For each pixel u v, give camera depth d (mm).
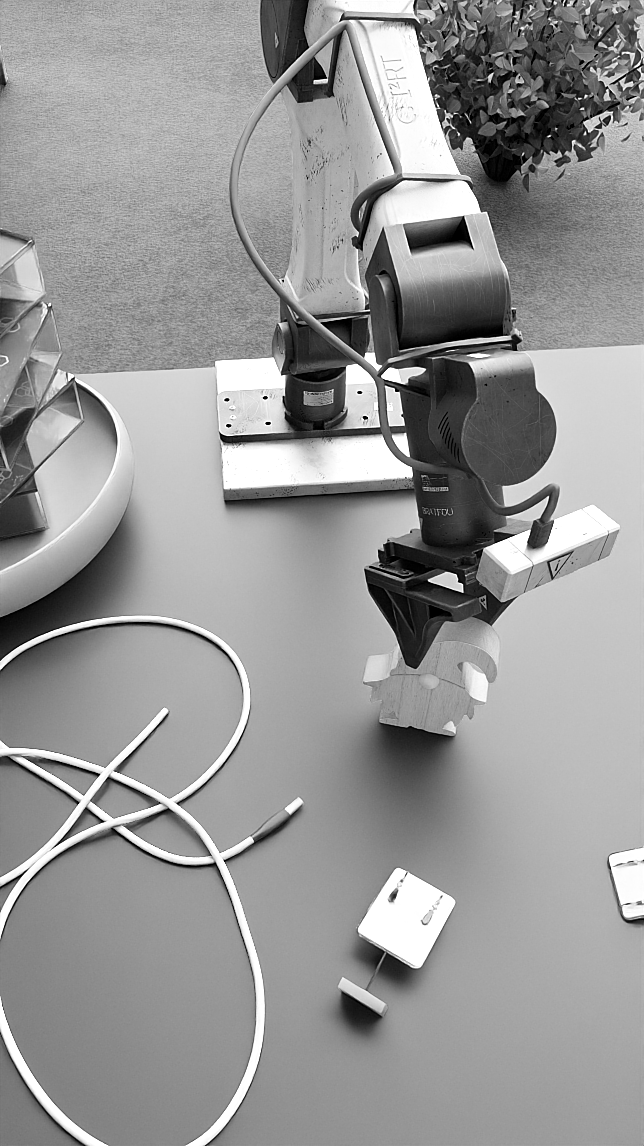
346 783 735
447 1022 626
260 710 776
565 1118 591
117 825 701
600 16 2196
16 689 784
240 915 662
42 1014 624
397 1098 597
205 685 790
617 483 953
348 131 613
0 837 702
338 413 955
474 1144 581
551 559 545
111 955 649
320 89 679
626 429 1005
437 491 597
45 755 737
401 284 548
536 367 1069
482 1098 597
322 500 930
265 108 563
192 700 780
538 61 2297
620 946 659
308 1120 588
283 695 785
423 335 566
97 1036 616
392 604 670
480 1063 610
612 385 1051
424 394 575
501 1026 625
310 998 634
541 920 670
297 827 711
